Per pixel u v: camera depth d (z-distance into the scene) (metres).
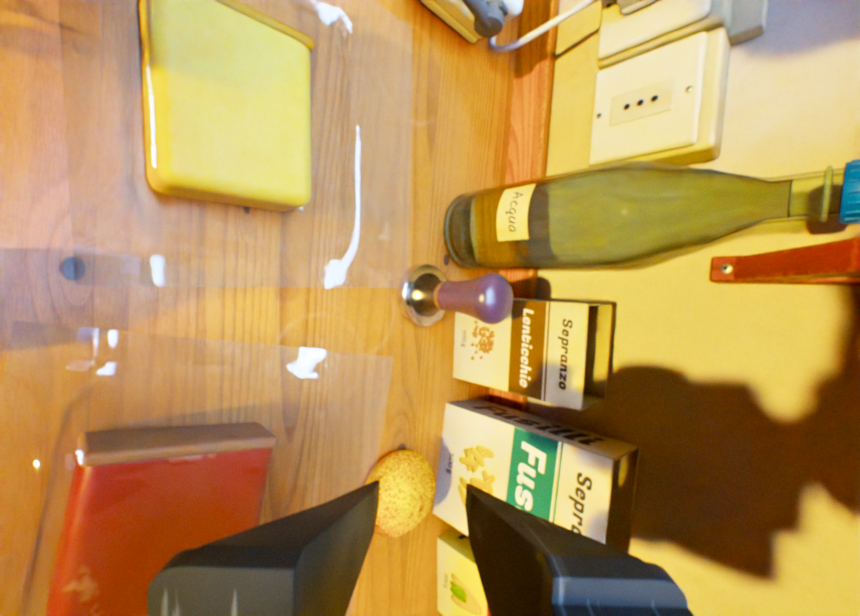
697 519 0.310
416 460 0.333
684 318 0.320
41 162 0.178
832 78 0.261
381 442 0.335
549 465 0.305
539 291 0.418
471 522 0.137
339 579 0.105
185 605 0.075
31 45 0.173
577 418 0.384
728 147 0.301
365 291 0.311
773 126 0.282
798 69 0.273
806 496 0.265
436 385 0.380
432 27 0.340
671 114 0.293
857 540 0.248
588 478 0.282
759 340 0.285
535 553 0.086
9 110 0.169
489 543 0.118
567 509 0.291
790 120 0.275
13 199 0.172
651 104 0.303
